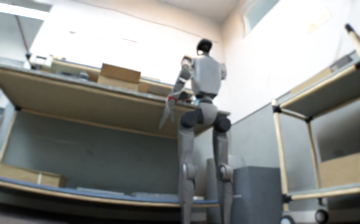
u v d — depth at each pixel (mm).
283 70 1864
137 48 2443
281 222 987
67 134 1761
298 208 1400
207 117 1236
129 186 1814
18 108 1590
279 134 1174
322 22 1482
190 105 1493
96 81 1529
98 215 1595
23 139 1573
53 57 1696
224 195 1094
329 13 1419
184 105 1485
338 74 880
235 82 2629
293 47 1777
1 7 2540
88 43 2202
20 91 1337
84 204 1594
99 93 1294
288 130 1685
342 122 1226
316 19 1544
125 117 1723
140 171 1910
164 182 1959
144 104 1488
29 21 3158
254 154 2036
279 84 1888
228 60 2895
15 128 1573
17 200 1363
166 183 1963
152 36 2610
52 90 1321
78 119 1811
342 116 1233
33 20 3148
